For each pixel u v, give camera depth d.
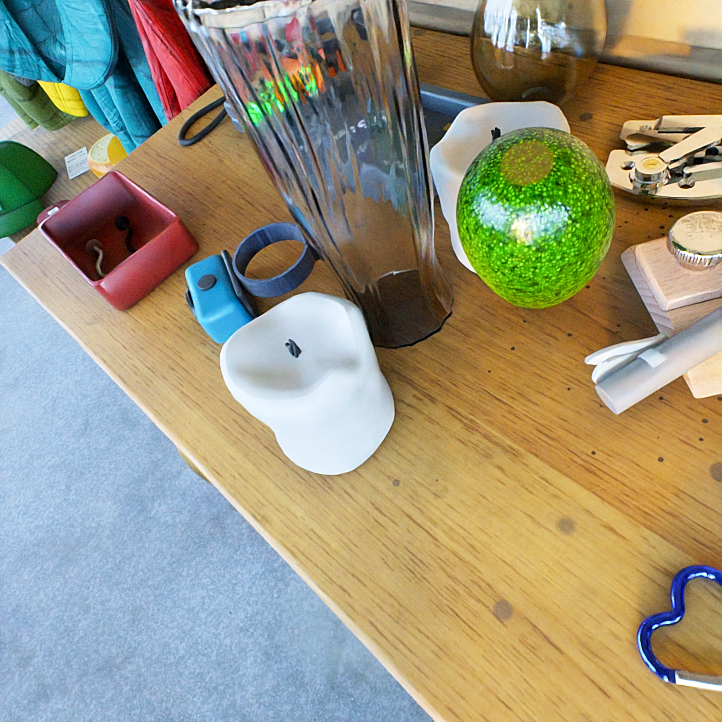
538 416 0.297
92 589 1.296
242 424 0.348
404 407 0.322
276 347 0.282
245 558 1.232
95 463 1.489
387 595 0.271
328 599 0.278
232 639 1.148
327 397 0.258
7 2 0.842
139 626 1.218
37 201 1.308
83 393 1.639
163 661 1.164
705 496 0.256
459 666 0.247
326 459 0.300
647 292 0.306
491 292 0.348
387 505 0.294
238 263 0.386
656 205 0.349
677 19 0.385
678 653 0.229
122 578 1.289
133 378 0.394
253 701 1.076
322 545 0.293
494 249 0.241
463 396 0.316
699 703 0.219
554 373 0.308
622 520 0.260
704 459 0.264
